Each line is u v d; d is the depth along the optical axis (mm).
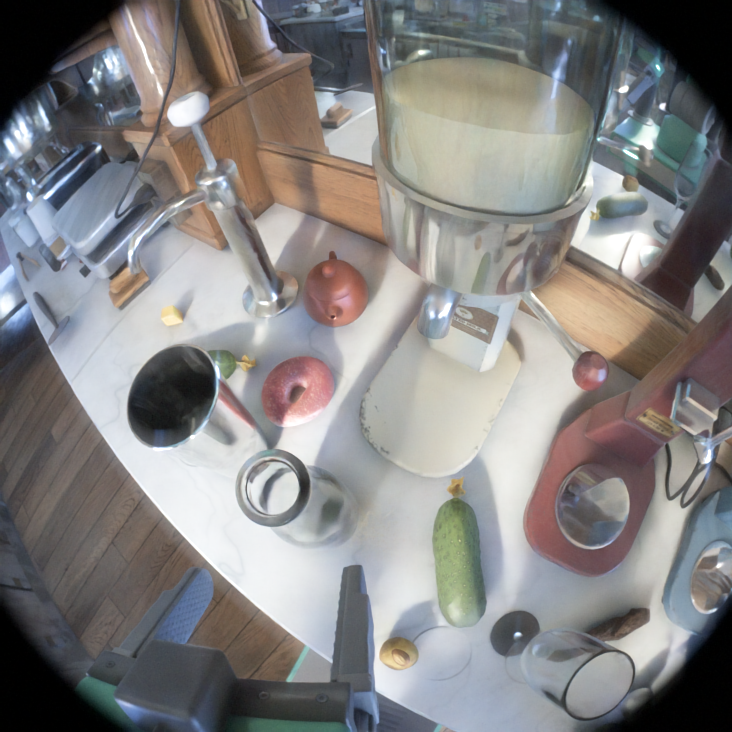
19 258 770
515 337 495
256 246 465
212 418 296
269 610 366
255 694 94
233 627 1105
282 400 465
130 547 1262
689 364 220
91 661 978
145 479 452
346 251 596
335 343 518
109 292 598
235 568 392
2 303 1484
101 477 1417
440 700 297
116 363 548
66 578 1184
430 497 413
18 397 1696
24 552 1218
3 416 1646
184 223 638
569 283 412
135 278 602
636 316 371
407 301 538
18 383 1749
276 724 80
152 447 283
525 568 360
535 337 492
